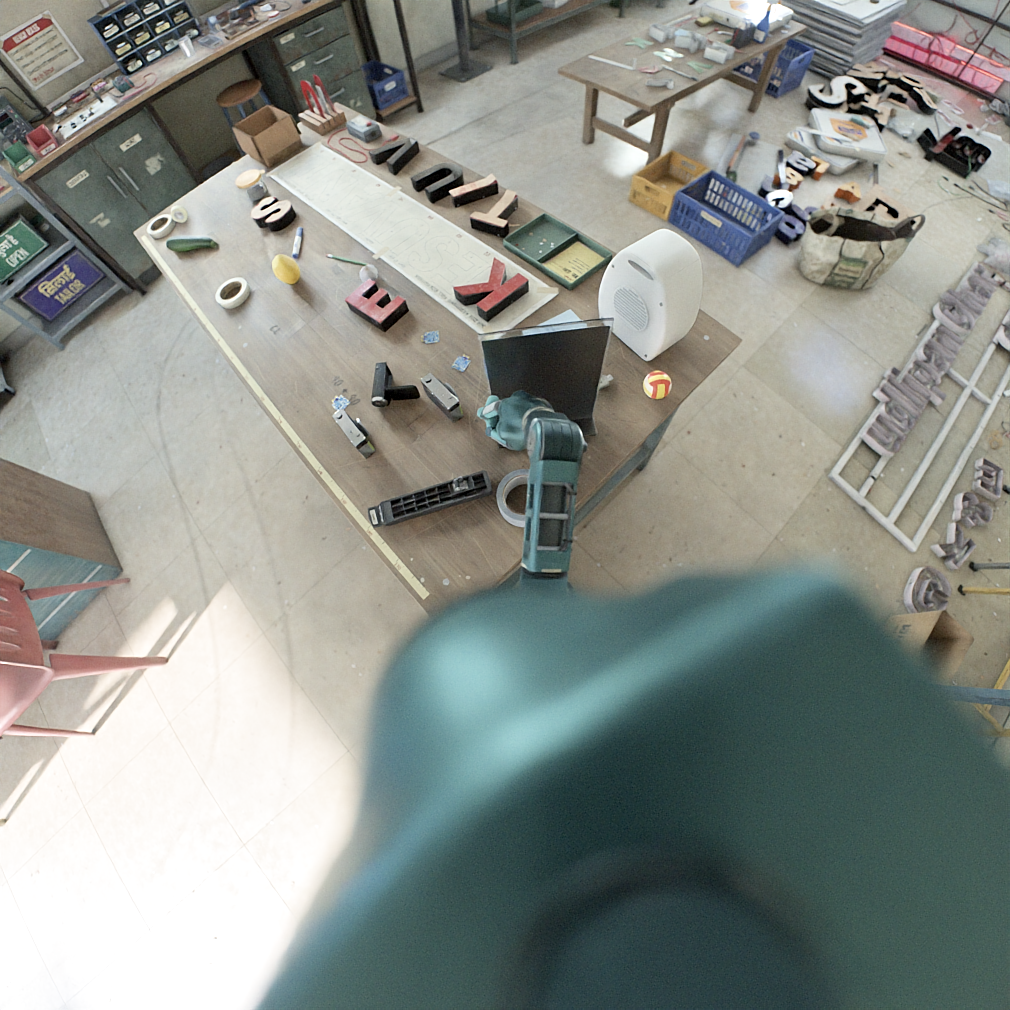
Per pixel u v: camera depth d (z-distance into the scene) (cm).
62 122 164.5
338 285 111.5
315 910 8.4
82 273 215.9
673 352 98.0
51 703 155.3
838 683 8.3
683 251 76.1
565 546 57.7
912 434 172.6
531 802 8.1
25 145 161.3
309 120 137.9
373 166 129.7
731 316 197.2
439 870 7.7
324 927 7.7
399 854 8.1
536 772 8.3
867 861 7.1
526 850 7.7
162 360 212.0
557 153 246.3
